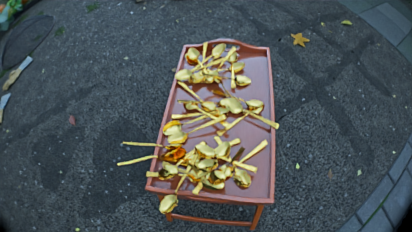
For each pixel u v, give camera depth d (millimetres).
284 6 1131
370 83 745
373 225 405
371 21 1014
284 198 545
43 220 527
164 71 899
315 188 544
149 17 1188
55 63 1057
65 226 522
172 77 873
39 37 1249
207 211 553
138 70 921
